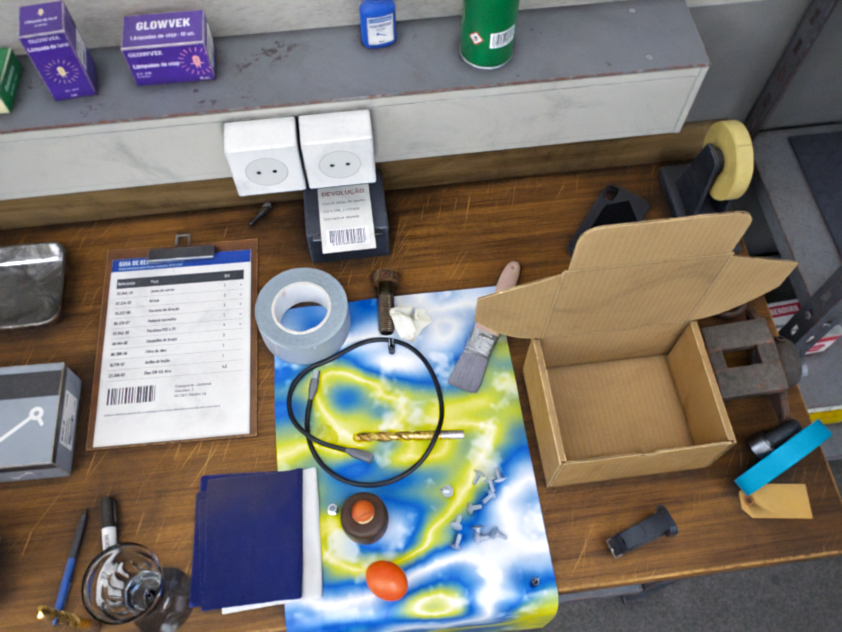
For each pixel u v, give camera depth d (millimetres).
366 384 1060
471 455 1015
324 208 1103
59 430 977
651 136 1176
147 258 1148
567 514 981
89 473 1002
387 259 1153
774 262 873
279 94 877
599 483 999
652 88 925
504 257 1156
